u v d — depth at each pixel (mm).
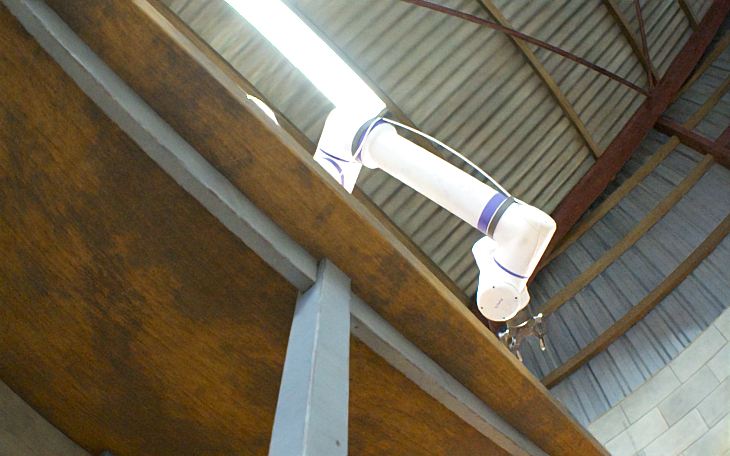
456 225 4565
